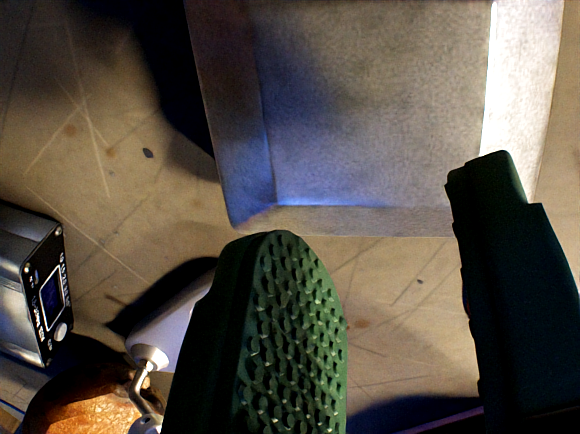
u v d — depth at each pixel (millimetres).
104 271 239
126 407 248
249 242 89
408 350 235
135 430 195
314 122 124
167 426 67
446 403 259
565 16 131
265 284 82
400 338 231
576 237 179
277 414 72
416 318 220
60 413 231
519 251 55
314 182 135
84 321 270
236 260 85
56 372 319
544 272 51
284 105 122
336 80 116
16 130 194
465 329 220
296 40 111
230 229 206
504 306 51
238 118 132
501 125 118
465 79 110
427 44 106
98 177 202
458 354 231
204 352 73
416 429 273
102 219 217
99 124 185
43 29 163
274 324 81
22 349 234
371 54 110
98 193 207
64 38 165
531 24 104
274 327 81
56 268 229
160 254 223
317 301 98
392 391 259
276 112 124
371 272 208
